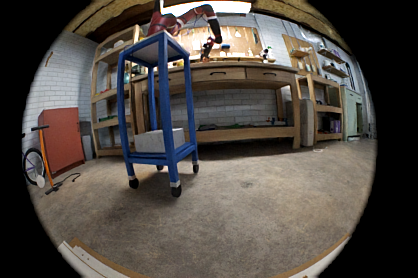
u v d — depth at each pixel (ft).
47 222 0.619
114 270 0.570
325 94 4.546
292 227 1.031
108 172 3.280
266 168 2.840
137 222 1.440
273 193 1.839
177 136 2.511
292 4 2.204
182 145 2.696
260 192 1.955
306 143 3.769
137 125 4.366
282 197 1.669
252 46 4.713
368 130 3.225
